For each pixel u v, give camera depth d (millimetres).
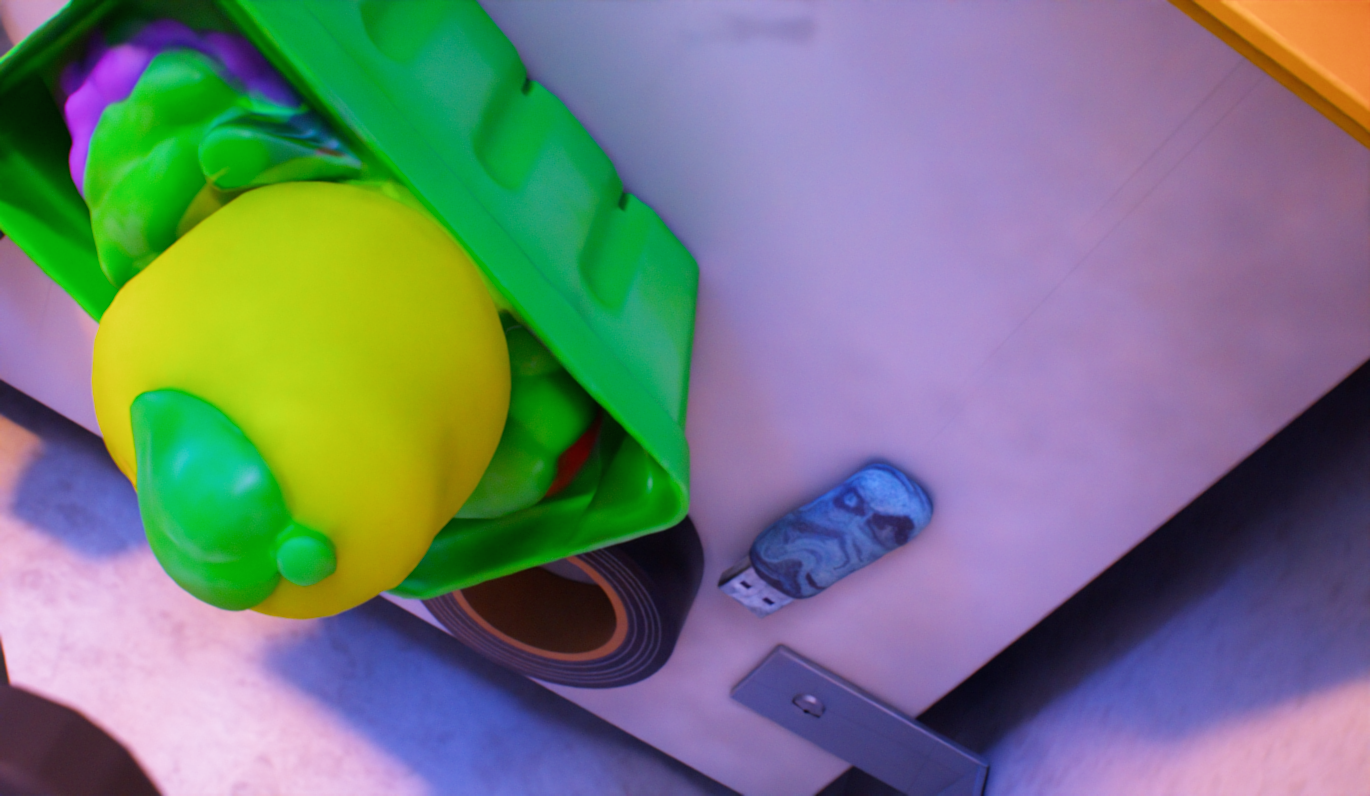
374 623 427
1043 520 319
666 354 276
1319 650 280
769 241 293
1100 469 305
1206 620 322
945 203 276
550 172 271
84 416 393
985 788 374
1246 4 171
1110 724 336
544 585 375
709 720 399
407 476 208
